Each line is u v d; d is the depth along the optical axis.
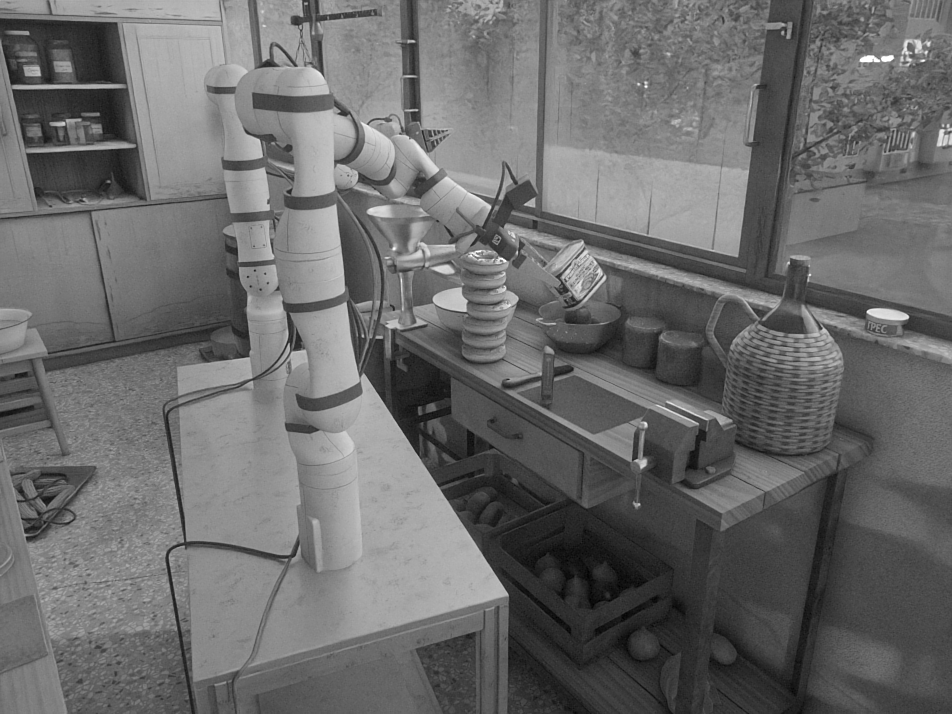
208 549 1.258
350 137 1.102
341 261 1.055
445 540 1.280
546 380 1.535
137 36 3.576
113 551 2.414
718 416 1.324
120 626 2.095
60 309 3.747
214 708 1.028
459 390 1.768
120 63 3.644
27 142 3.687
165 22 3.628
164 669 1.947
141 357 3.987
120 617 2.129
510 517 2.169
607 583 1.901
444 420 2.803
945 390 1.305
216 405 1.784
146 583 2.266
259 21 3.621
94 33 3.940
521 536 2.017
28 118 3.883
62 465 2.926
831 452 1.364
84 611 2.153
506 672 1.202
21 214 3.517
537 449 1.556
